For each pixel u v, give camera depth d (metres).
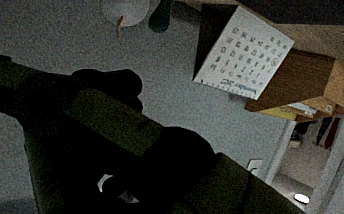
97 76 0.116
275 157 0.900
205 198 0.061
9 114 0.075
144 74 0.487
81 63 0.408
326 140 6.878
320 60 0.514
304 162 7.284
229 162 0.069
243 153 0.781
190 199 0.061
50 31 0.364
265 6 0.309
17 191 0.401
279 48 0.477
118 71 0.124
